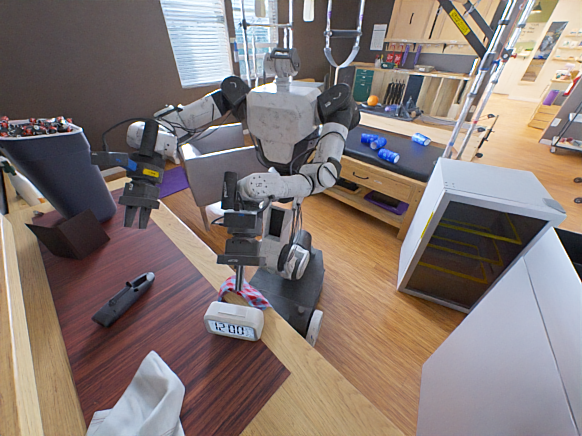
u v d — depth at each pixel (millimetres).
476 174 1301
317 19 4376
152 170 646
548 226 1057
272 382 497
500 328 728
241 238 567
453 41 4077
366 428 441
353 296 1649
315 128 862
